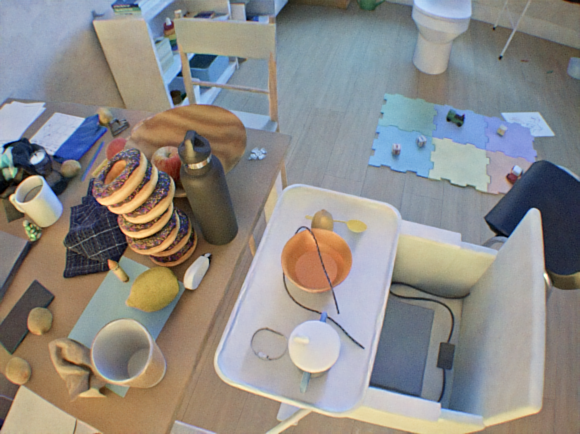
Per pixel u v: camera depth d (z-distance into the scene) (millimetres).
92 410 566
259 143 903
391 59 2372
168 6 1899
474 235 1586
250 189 823
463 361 723
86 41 1456
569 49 2550
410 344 793
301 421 1205
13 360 575
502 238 1045
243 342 623
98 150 914
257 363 602
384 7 2846
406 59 2372
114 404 574
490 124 1978
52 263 736
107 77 1668
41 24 1188
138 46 1483
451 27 1882
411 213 1667
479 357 640
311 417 1211
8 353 620
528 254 544
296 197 791
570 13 2386
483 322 675
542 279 499
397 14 2769
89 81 1558
